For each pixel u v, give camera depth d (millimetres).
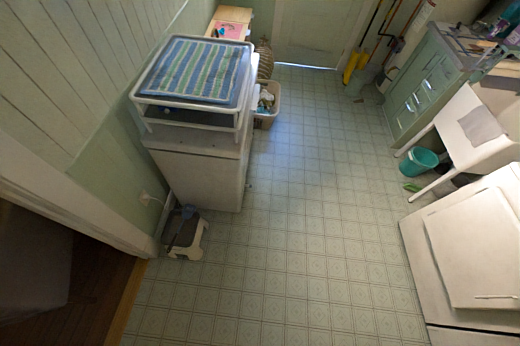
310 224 1710
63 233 1186
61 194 693
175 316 1331
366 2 2258
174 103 846
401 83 2169
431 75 1785
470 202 1143
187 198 1542
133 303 1354
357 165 2062
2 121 527
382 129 2354
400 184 1973
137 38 1013
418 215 1527
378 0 2249
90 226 867
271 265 1526
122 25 902
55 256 1086
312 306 1405
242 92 908
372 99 2631
